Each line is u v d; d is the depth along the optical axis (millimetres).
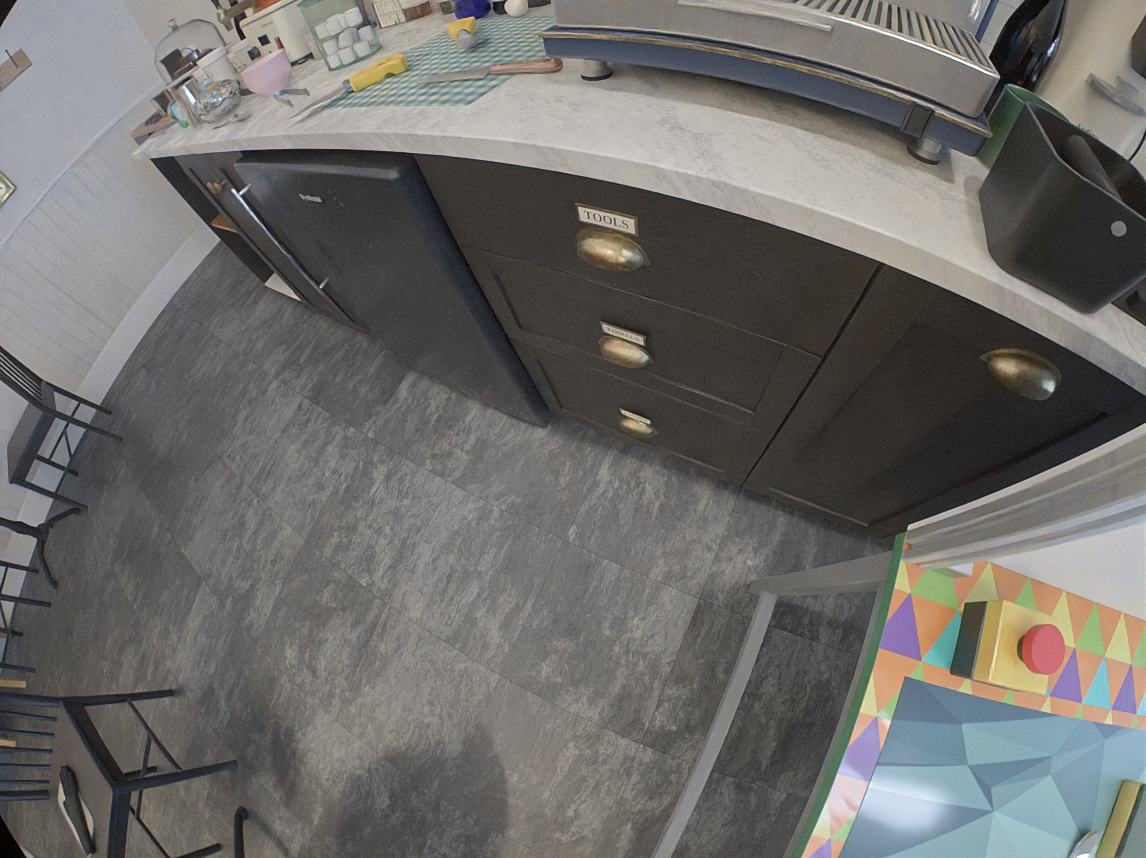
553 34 331
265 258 984
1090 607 298
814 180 313
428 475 1134
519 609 987
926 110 277
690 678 928
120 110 787
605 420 1022
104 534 923
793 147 337
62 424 977
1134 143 418
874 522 910
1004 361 343
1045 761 238
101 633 745
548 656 940
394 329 929
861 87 287
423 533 1060
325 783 726
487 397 1118
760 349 518
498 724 859
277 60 472
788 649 959
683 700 905
